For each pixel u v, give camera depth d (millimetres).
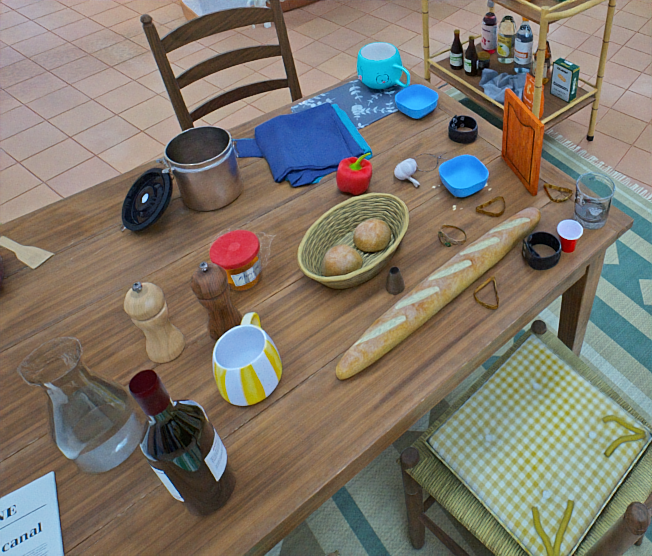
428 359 1036
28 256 1169
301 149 1429
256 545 812
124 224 1225
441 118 1591
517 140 1369
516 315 1115
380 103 1629
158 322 962
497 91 2509
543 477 1140
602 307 2006
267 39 3320
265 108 2813
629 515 706
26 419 927
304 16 3552
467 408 1238
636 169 2580
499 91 2513
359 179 1306
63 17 3416
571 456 1167
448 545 1272
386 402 973
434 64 2662
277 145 1423
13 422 922
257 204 1312
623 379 1803
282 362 1021
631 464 1176
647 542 1466
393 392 987
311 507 951
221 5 3307
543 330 1419
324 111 1530
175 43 1695
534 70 2627
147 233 1233
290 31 3402
